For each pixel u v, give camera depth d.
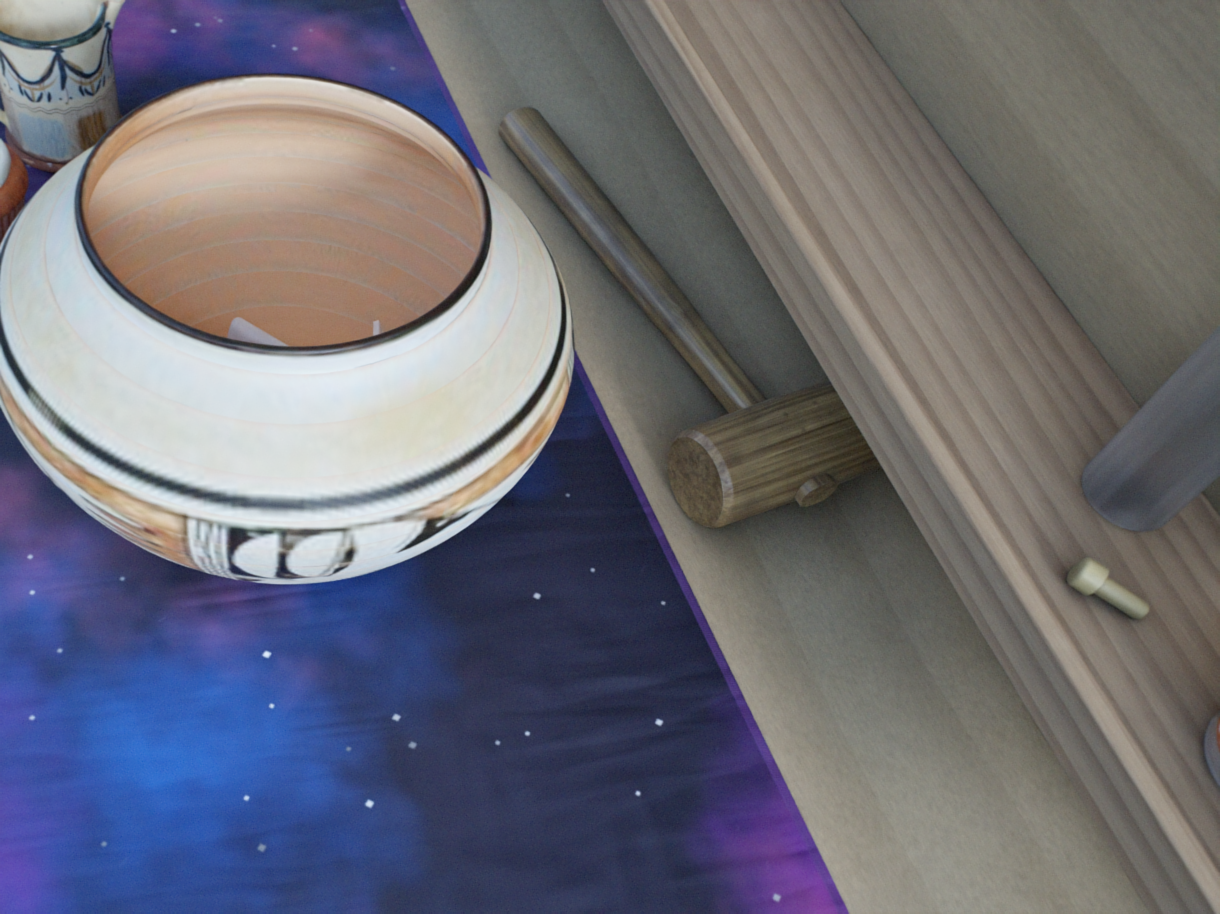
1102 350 0.540
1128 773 0.419
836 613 0.679
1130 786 0.420
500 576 0.664
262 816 0.581
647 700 0.636
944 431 0.506
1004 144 0.566
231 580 0.643
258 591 0.641
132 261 0.668
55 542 0.641
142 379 0.504
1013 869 0.614
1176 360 0.505
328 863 0.573
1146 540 0.490
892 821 0.620
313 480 0.509
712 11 0.632
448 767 0.605
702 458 0.660
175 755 0.591
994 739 0.650
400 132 0.588
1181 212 0.487
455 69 0.872
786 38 0.628
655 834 0.600
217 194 0.678
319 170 0.680
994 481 0.496
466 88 0.863
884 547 0.705
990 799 0.632
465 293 0.521
